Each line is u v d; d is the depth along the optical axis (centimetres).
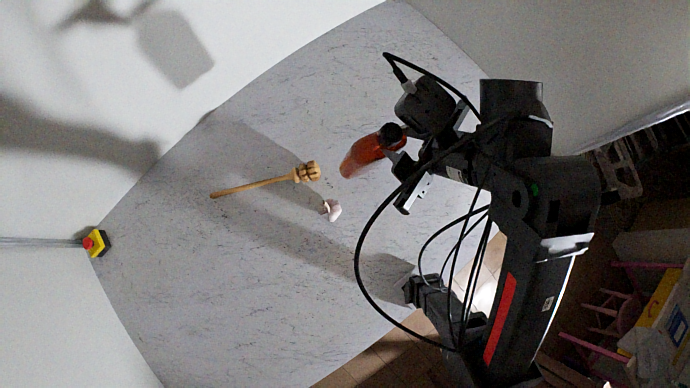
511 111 19.1
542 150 20.3
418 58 80.7
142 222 72.5
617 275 142.8
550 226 15.8
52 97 33.8
